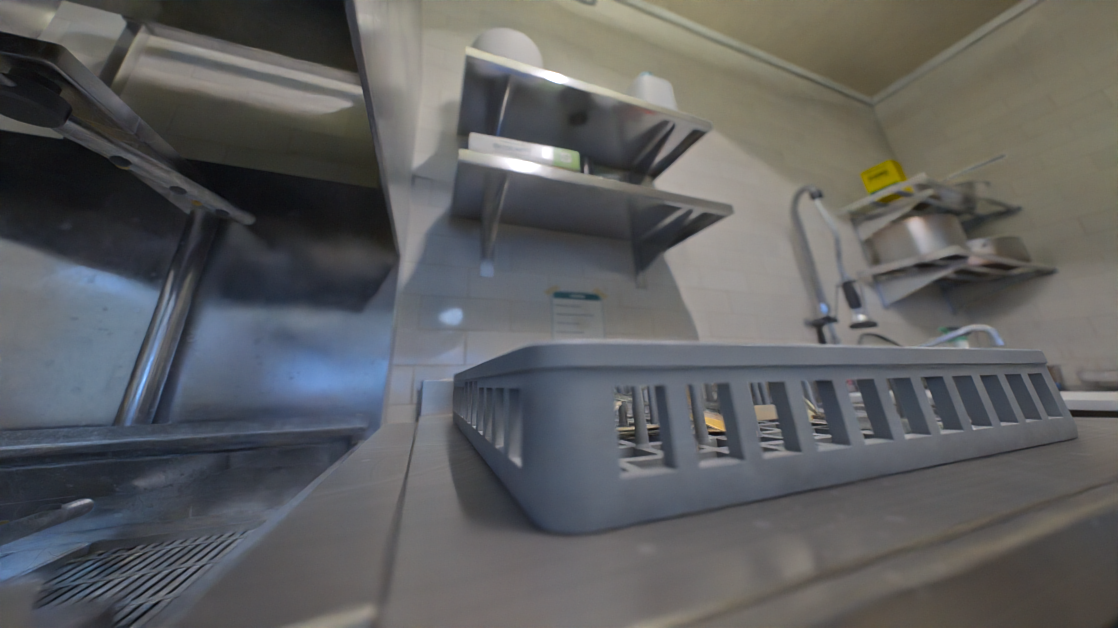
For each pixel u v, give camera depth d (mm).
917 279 1298
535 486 142
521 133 934
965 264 1294
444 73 989
